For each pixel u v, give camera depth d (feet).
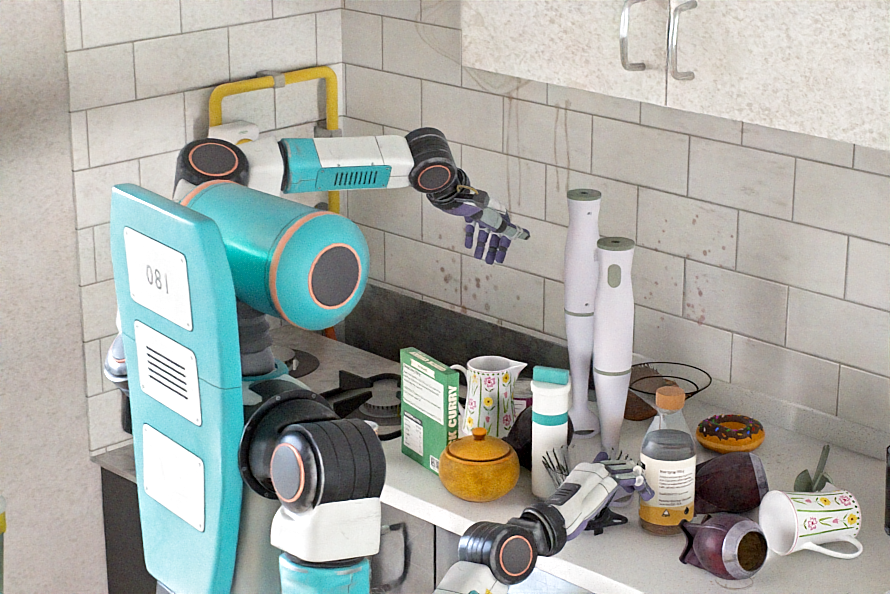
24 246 10.573
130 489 11.076
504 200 11.080
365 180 8.975
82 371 11.031
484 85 10.993
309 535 6.786
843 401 9.675
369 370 11.129
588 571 8.434
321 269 7.010
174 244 6.912
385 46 11.513
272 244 7.020
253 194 7.334
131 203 7.123
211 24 11.076
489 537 7.517
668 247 10.275
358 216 12.028
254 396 7.092
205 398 7.009
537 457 9.036
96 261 10.888
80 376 11.029
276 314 7.117
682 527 8.441
